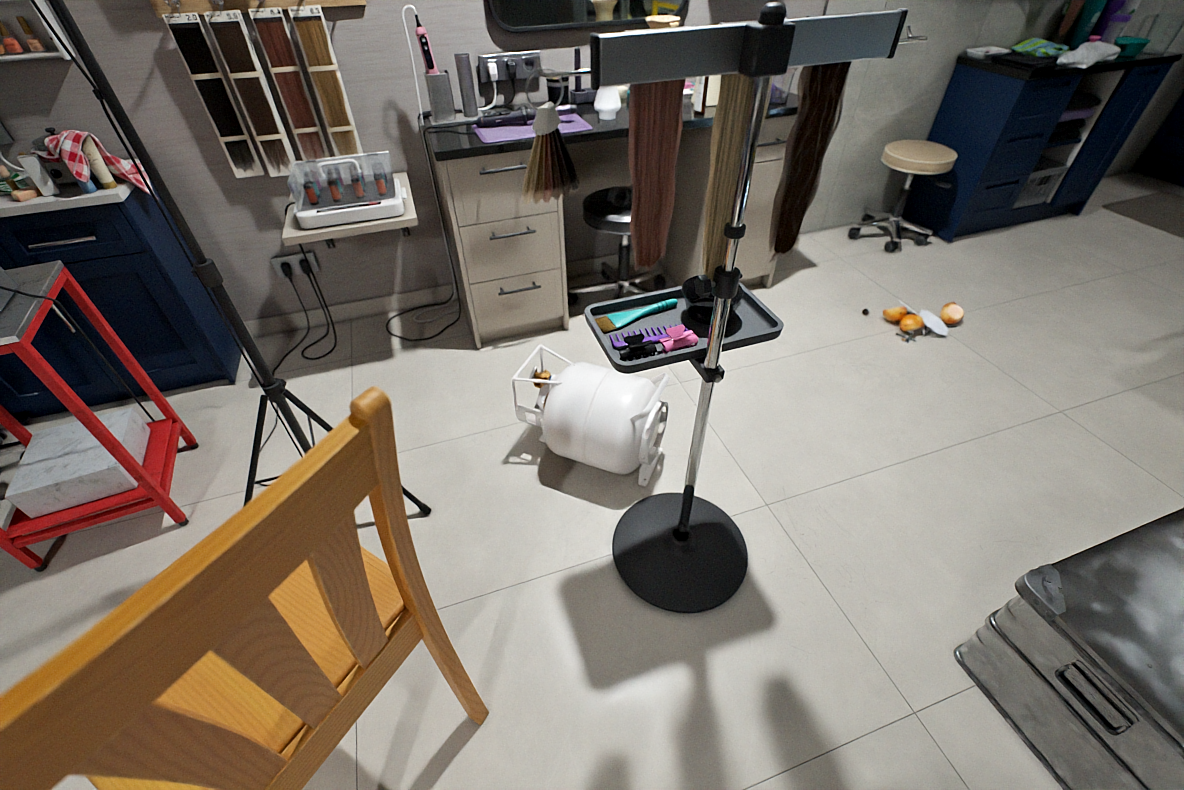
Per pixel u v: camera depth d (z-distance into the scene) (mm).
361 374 2118
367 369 2141
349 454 558
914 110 2669
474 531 1573
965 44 2526
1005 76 2378
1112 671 940
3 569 1509
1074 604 1024
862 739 1165
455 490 1686
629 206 2071
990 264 2664
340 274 2273
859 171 2800
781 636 1332
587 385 1573
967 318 2325
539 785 1115
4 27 1485
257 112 1757
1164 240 2815
